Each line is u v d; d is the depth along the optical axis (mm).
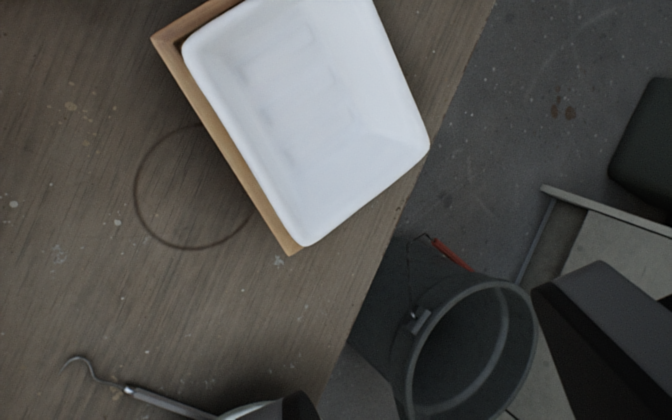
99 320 290
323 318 355
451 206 1404
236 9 237
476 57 1339
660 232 1262
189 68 235
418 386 1248
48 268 273
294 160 293
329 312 356
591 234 1384
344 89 301
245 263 321
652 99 1624
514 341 1220
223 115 244
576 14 1462
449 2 348
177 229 298
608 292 50
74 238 275
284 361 349
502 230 1508
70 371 288
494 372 1235
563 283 54
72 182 269
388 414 1459
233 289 322
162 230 295
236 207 311
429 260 1209
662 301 52
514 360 1213
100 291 287
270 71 277
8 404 278
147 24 269
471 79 1346
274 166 277
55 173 265
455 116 1348
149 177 286
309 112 294
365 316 1189
